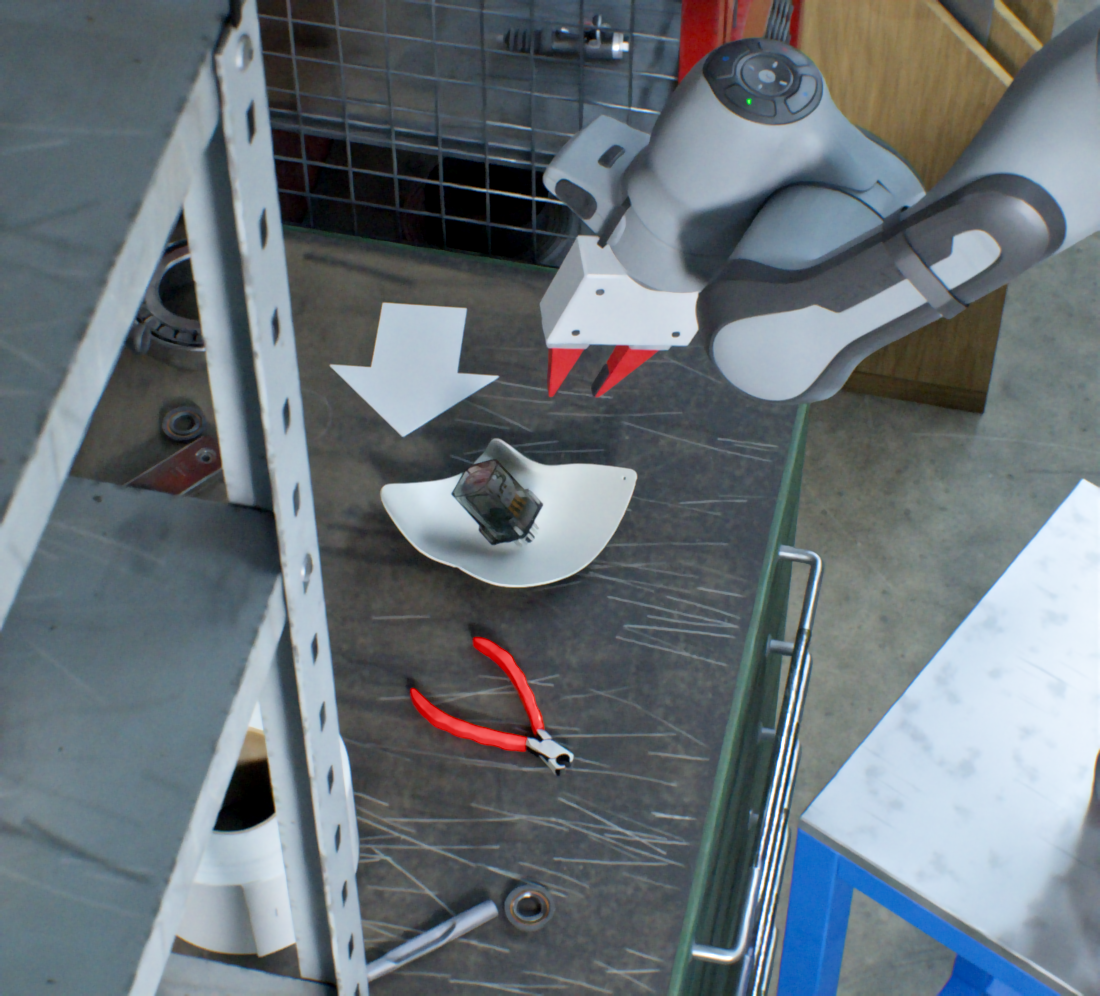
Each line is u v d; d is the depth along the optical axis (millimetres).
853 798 1942
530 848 1920
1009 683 2002
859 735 3095
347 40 2377
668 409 2168
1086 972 1855
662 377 2189
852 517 3288
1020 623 2035
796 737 2198
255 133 930
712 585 2061
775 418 2161
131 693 1063
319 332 2221
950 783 1949
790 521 2283
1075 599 2048
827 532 3274
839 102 3043
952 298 1537
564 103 2327
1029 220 1491
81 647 1076
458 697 1999
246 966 1864
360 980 1405
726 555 2078
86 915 1002
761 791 2602
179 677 1067
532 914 1887
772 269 1604
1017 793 1943
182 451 2119
